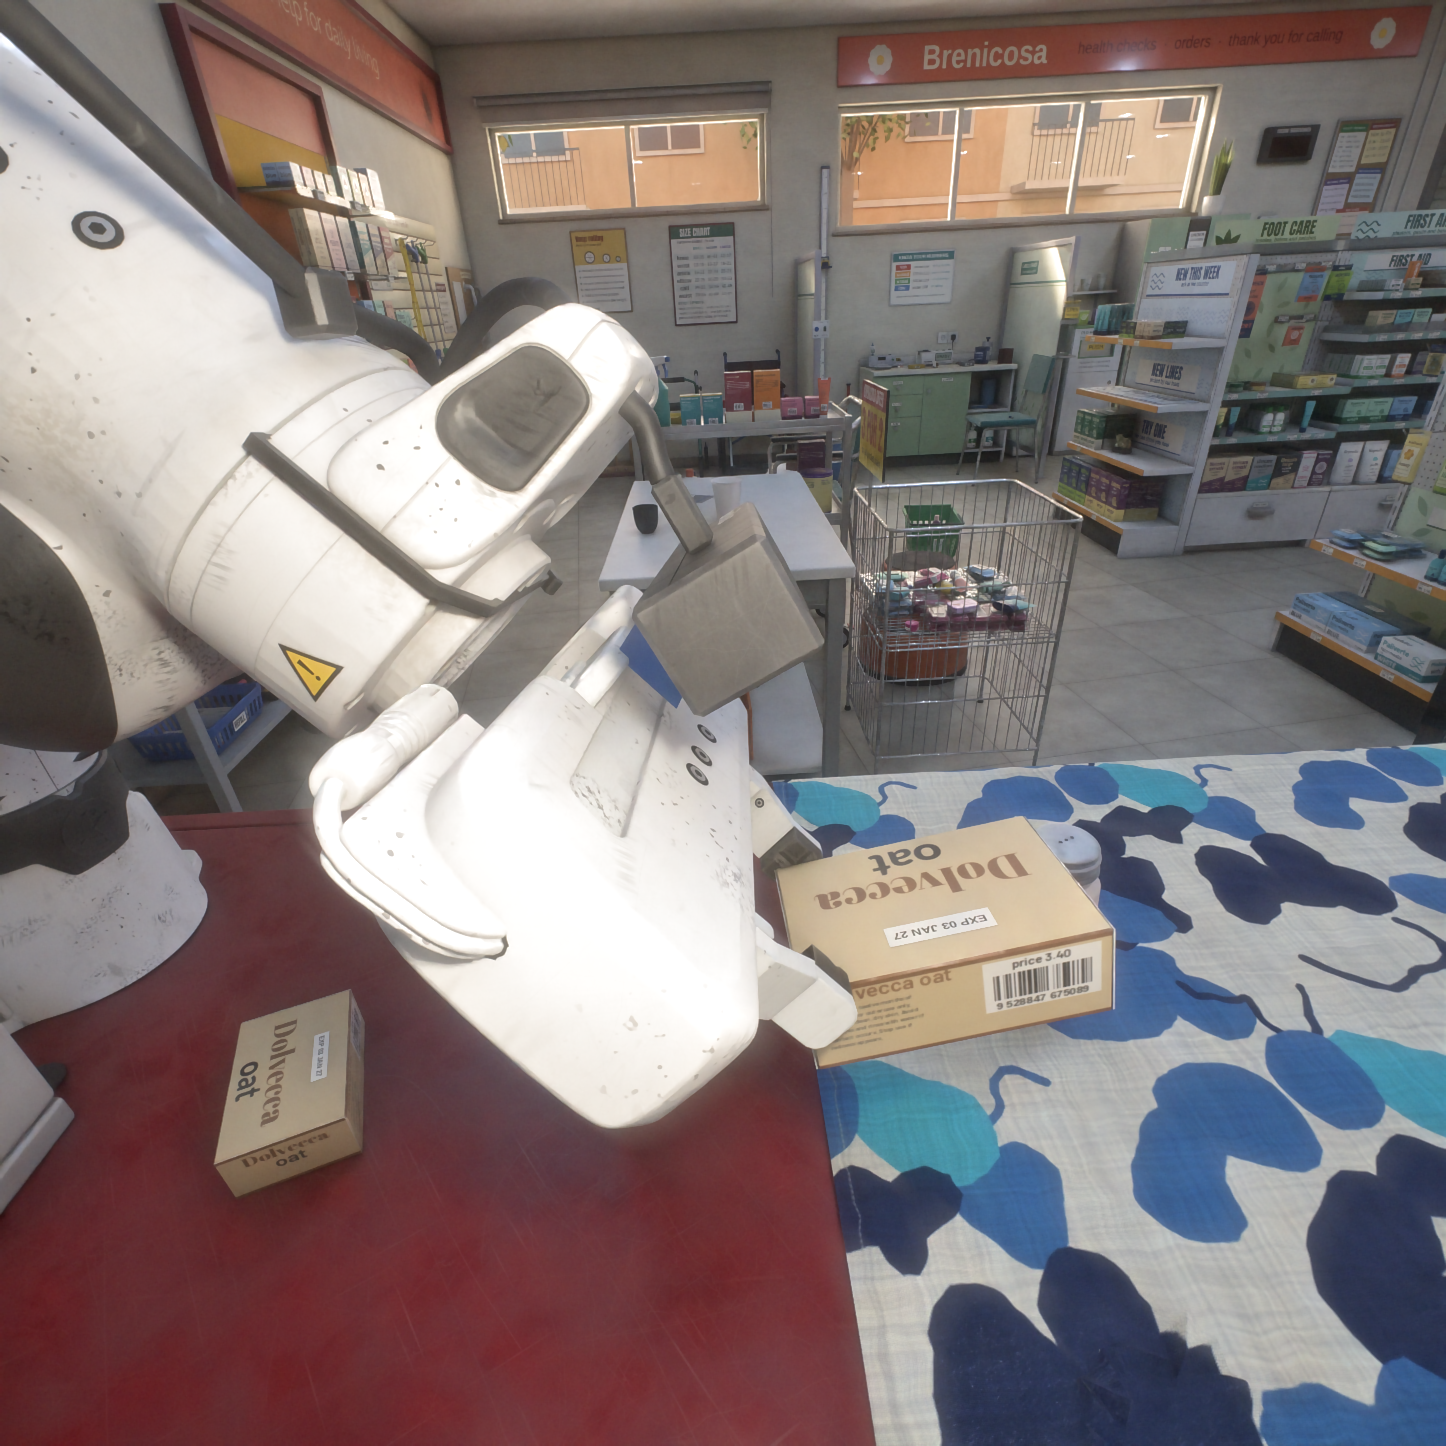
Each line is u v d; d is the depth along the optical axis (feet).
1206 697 8.691
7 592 0.568
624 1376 1.013
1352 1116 1.273
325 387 0.530
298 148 11.218
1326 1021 1.436
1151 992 1.513
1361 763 2.156
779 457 11.235
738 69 17.920
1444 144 19.051
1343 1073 1.341
